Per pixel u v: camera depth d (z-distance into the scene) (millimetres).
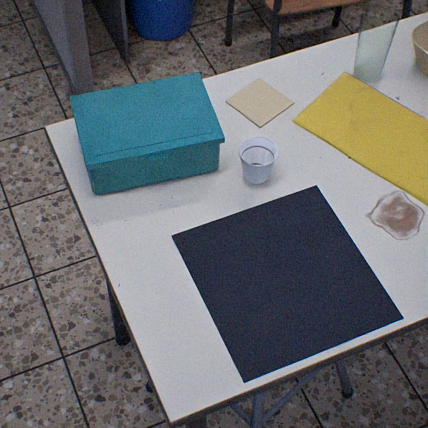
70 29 2203
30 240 2160
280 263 1243
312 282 1222
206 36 2658
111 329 2002
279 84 1481
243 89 1467
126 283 1221
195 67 2569
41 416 1864
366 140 1397
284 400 1652
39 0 2573
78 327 2004
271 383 1129
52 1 2327
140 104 1323
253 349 1154
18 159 2331
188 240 1267
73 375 1926
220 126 1298
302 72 1501
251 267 1238
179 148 1273
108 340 1983
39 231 2178
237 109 1437
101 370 1935
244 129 1413
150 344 1159
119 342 1967
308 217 1296
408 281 1228
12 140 2374
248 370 1134
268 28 2685
